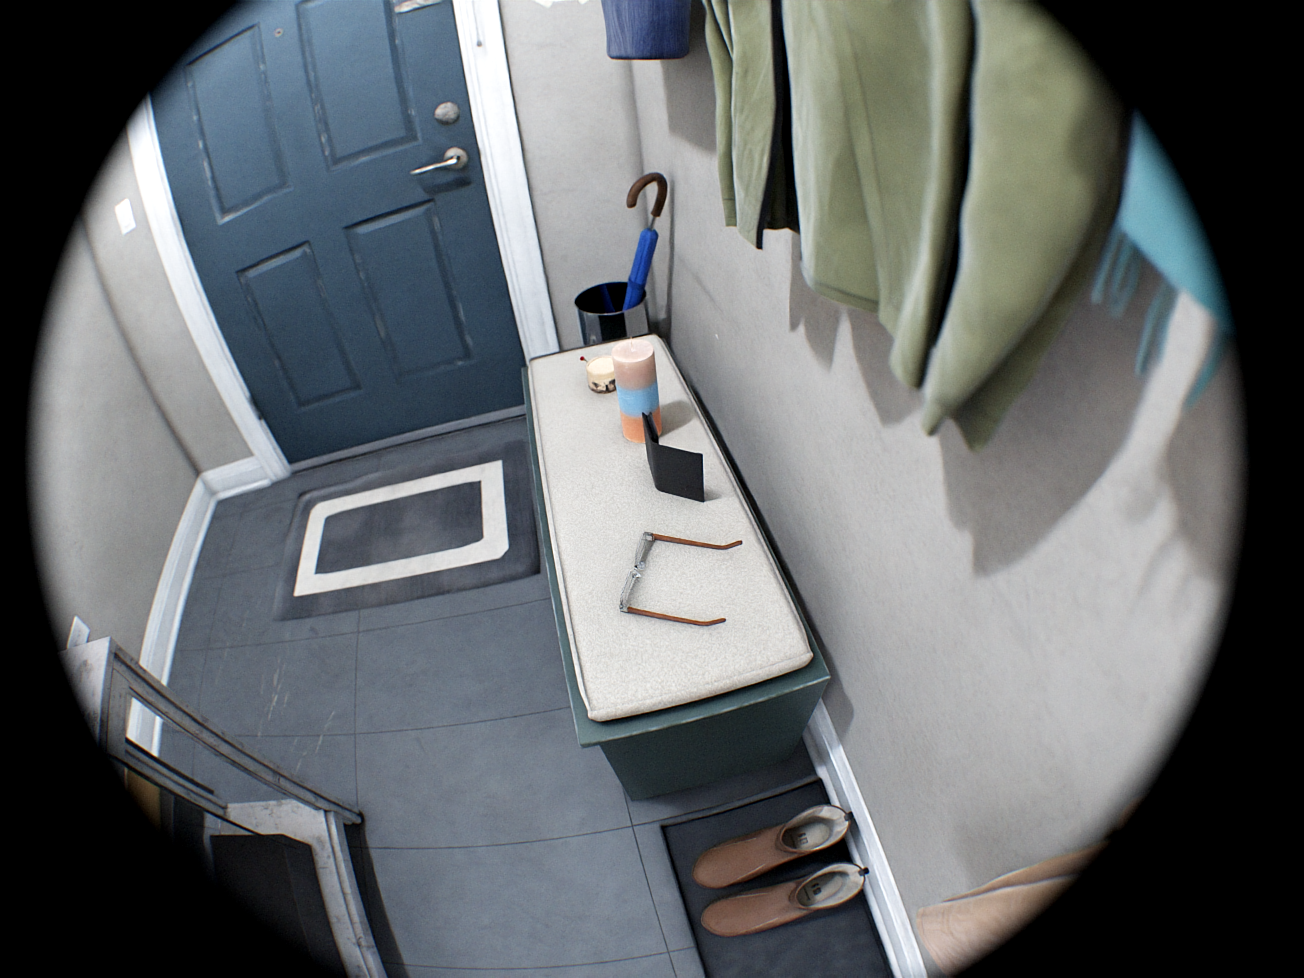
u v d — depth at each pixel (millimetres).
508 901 800
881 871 696
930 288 304
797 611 783
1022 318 234
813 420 790
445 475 1728
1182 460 200
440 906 779
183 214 1095
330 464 1840
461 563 1463
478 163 1322
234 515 1689
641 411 971
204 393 1503
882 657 690
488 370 1766
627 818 940
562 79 1211
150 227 1064
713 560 818
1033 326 252
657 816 939
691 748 784
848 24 267
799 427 850
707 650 712
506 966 678
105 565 1022
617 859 872
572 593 802
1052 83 142
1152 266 192
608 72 1221
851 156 357
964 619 484
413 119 1192
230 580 1459
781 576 832
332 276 1414
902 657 631
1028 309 228
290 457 1777
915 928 559
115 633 984
